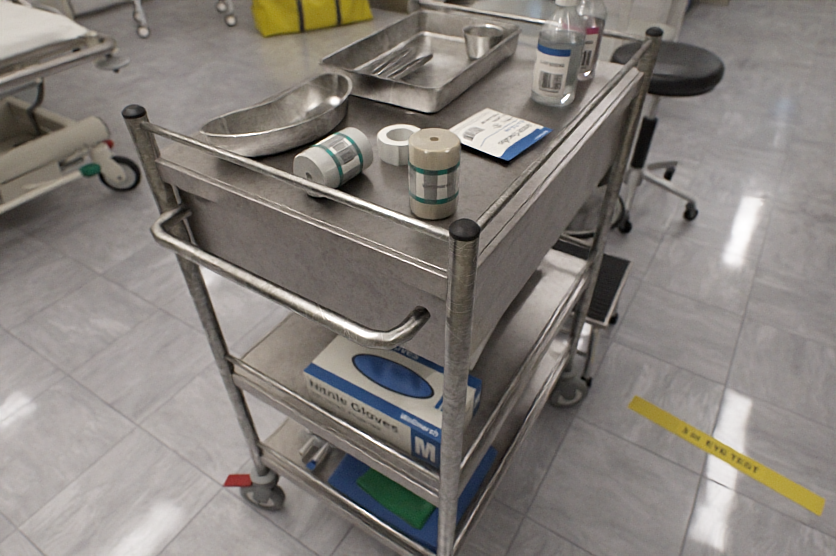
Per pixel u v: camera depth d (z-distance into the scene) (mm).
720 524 1177
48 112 2067
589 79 817
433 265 493
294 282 659
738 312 1660
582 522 1182
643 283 1762
